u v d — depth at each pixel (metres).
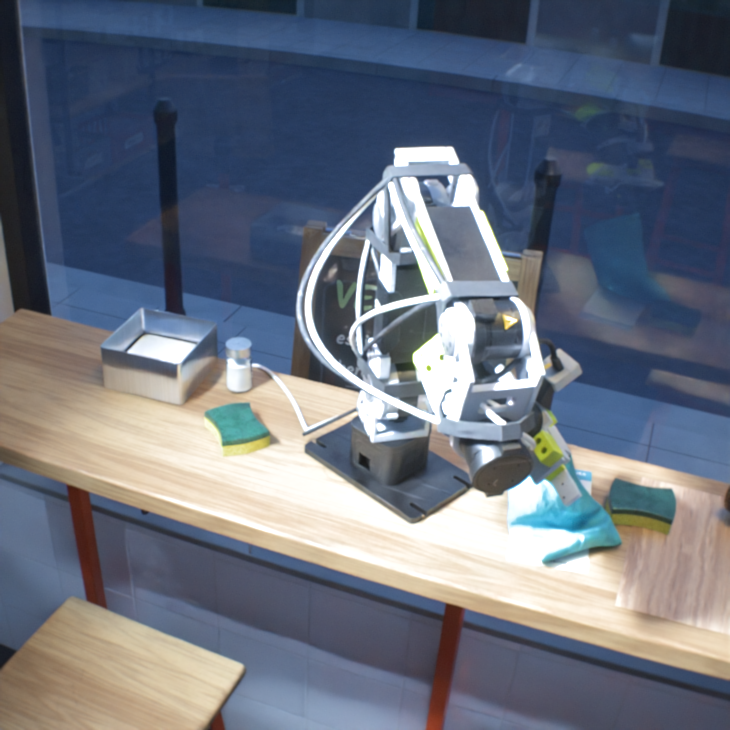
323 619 1.751
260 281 4.312
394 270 1.069
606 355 3.867
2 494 1.944
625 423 3.243
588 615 1.054
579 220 5.145
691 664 1.018
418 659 1.710
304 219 4.965
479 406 0.875
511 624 1.598
